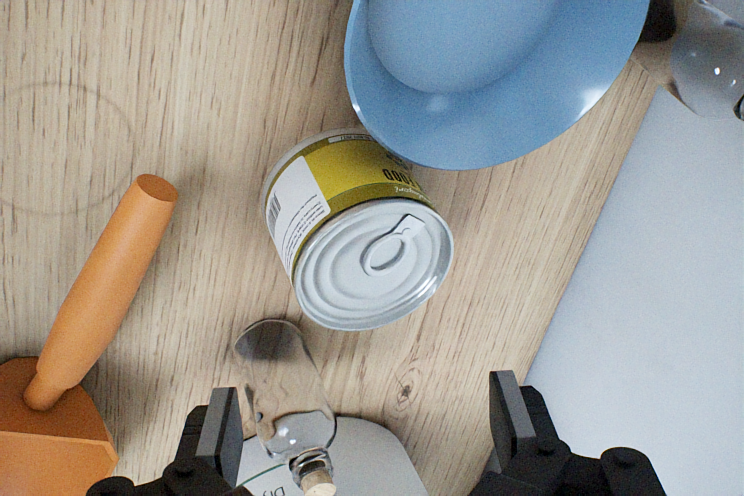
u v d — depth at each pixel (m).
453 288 0.498
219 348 0.468
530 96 0.400
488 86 0.405
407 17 0.369
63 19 0.329
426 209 0.368
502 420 0.241
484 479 0.203
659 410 0.490
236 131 0.385
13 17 0.322
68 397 0.420
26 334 0.419
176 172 0.388
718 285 0.445
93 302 0.357
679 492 0.478
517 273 0.508
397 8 0.365
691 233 0.461
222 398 0.255
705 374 0.456
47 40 0.332
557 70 0.396
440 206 0.454
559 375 0.578
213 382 0.483
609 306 0.526
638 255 0.500
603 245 0.529
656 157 0.482
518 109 0.400
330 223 0.358
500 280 0.507
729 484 0.445
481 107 0.402
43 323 0.418
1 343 0.418
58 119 0.354
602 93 0.387
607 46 0.382
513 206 0.472
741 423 0.435
